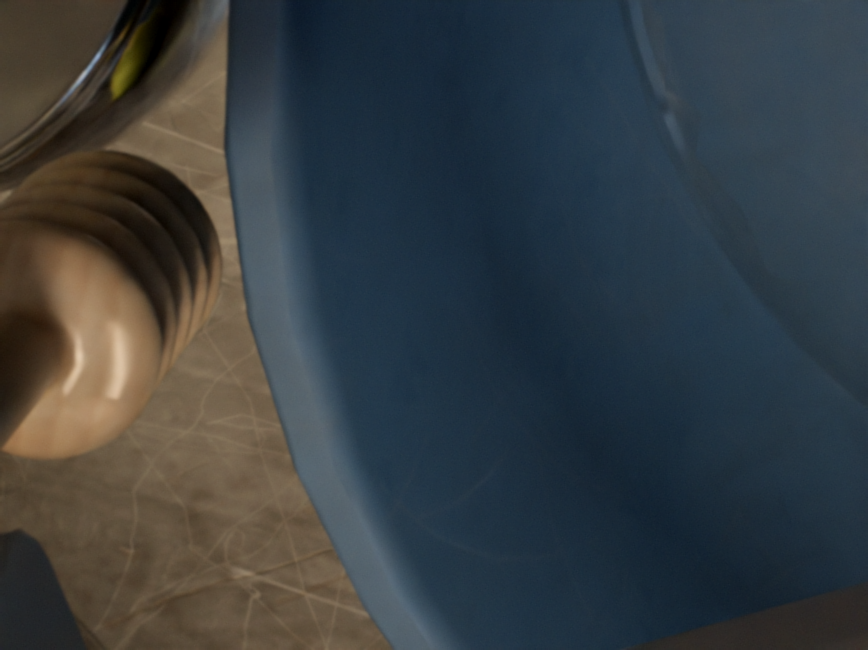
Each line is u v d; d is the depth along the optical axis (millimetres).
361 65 208
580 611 248
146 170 214
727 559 273
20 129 244
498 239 247
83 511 367
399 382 223
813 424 289
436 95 232
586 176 264
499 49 245
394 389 222
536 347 253
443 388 232
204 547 369
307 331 206
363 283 215
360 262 214
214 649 383
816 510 286
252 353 345
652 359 272
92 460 360
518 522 242
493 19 243
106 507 366
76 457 360
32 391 186
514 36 248
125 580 375
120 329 194
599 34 261
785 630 91
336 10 196
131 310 194
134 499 364
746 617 94
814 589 282
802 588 281
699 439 276
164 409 353
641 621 257
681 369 276
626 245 270
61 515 368
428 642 226
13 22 244
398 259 223
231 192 197
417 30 223
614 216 268
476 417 238
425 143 229
